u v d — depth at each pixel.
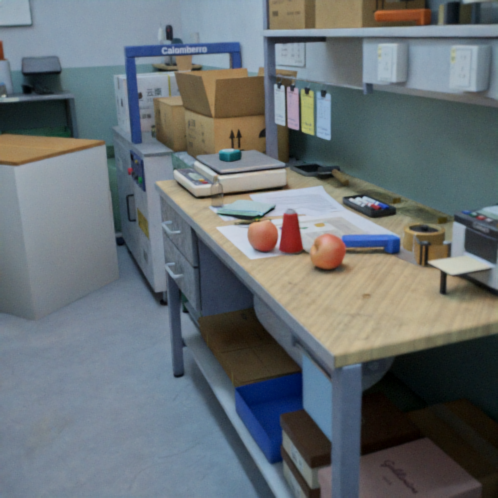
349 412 1.181
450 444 1.677
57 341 3.050
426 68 1.535
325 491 1.523
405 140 2.109
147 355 2.890
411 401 2.023
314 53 2.652
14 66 4.272
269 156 2.577
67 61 4.373
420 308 1.306
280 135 2.731
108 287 3.675
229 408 2.147
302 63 2.757
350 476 1.222
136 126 3.366
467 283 1.423
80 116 4.494
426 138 1.999
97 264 3.622
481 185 1.787
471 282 1.427
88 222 3.521
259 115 2.674
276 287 1.436
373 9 1.811
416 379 2.234
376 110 2.254
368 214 1.933
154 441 2.283
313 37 2.513
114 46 4.449
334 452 1.227
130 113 3.360
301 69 2.789
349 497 1.235
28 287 3.230
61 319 3.284
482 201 1.792
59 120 4.455
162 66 4.240
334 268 1.536
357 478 1.229
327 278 1.477
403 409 1.995
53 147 3.399
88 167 3.472
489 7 1.654
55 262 3.344
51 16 4.268
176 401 2.525
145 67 4.555
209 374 2.362
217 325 2.561
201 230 1.894
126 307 3.401
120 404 2.517
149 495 2.019
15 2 4.156
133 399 2.548
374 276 1.479
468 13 1.671
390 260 1.576
